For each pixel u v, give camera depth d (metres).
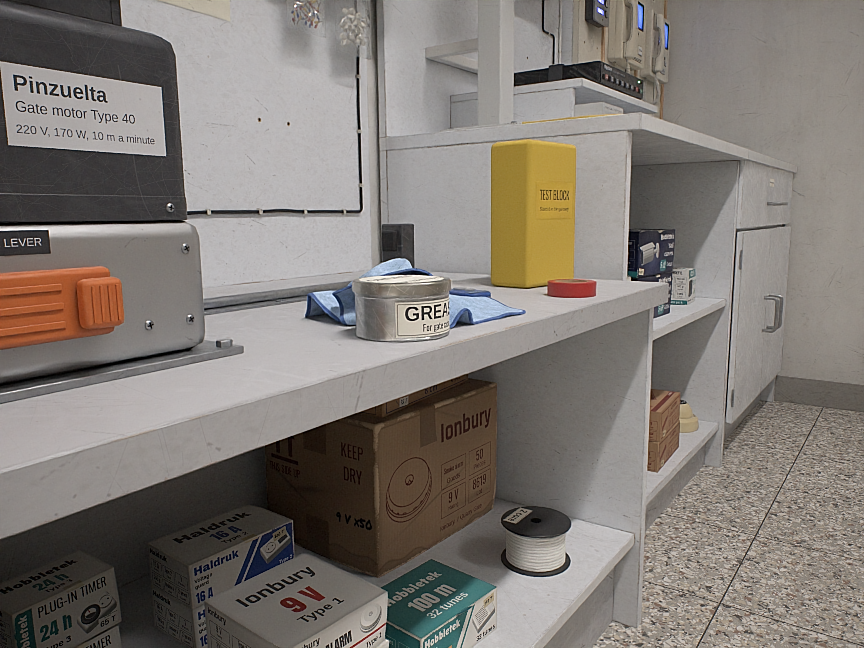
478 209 1.213
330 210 1.196
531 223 0.928
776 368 2.269
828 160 2.218
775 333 2.195
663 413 1.428
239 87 1.025
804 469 1.757
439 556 1.007
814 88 2.214
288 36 1.093
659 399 1.506
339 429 0.951
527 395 1.149
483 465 1.122
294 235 1.139
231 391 0.403
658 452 1.422
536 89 1.353
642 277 1.345
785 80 2.258
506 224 0.949
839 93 2.176
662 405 1.458
